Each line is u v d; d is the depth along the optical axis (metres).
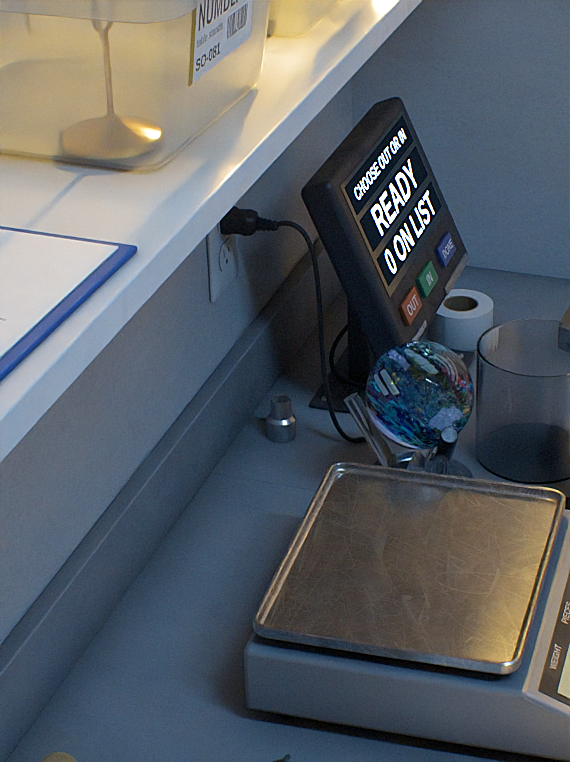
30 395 0.767
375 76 2.042
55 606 1.414
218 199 0.953
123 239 0.897
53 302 0.824
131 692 1.436
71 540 1.475
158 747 1.376
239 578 1.572
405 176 1.804
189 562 1.596
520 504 1.505
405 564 1.433
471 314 1.918
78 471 1.469
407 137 1.832
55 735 1.391
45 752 1.373
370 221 1.704
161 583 1.568
